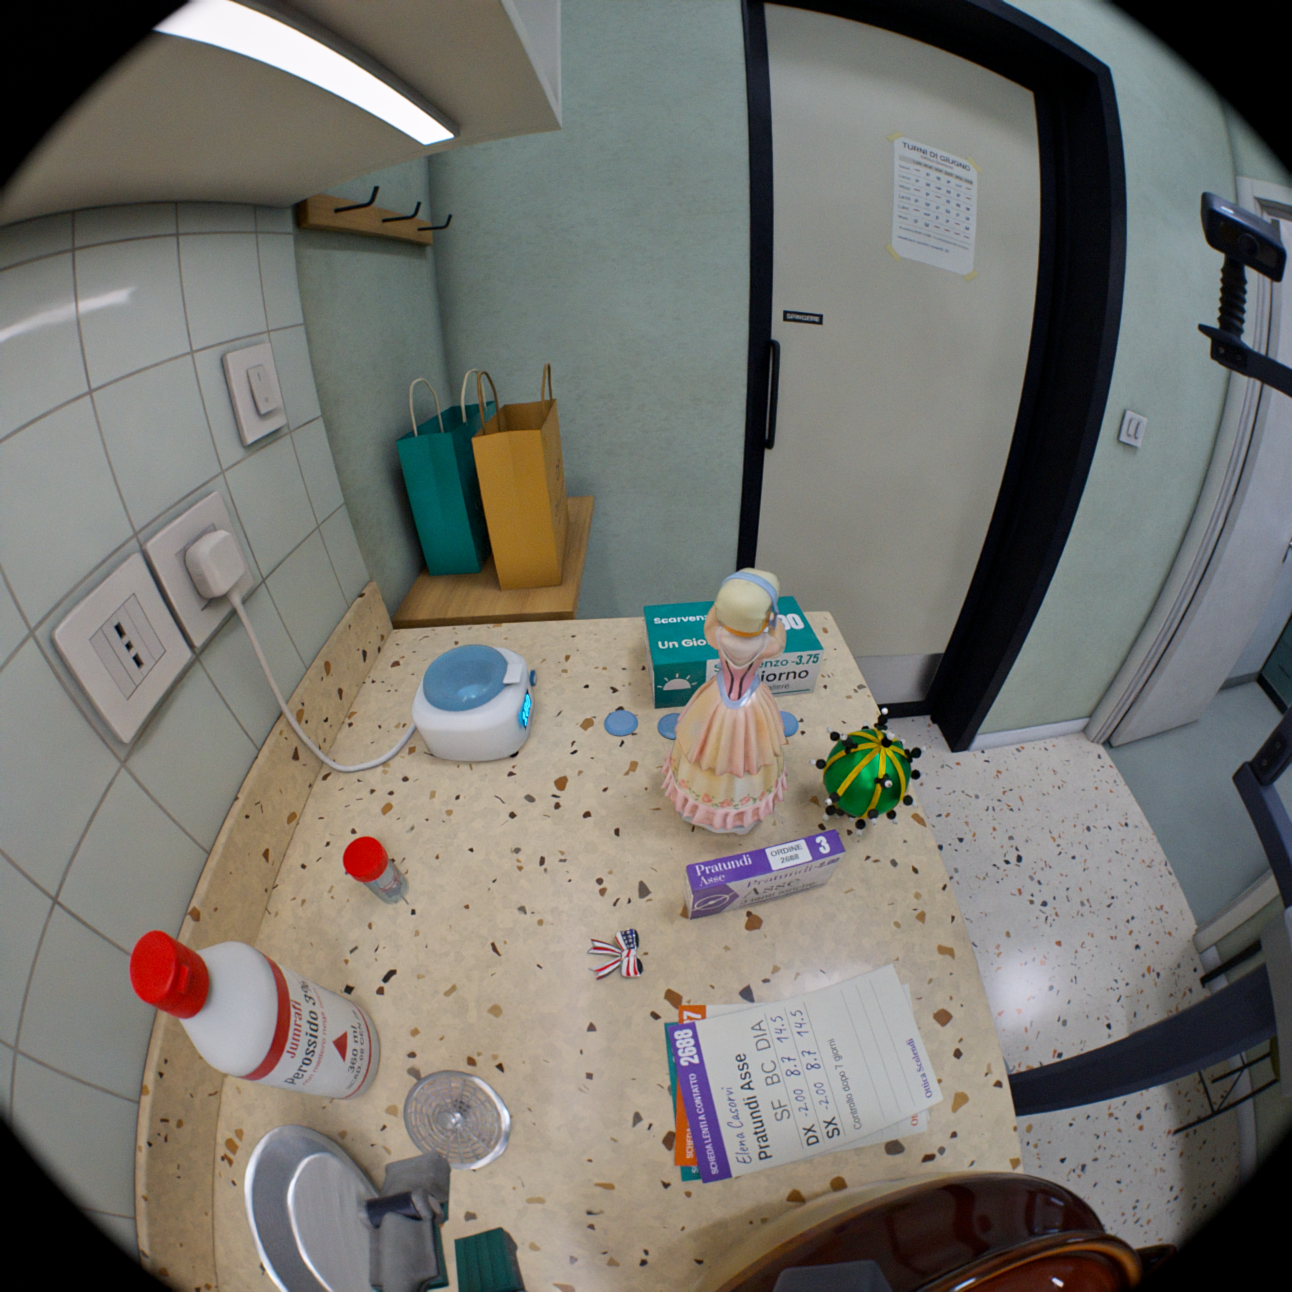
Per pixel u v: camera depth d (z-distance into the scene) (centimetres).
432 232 55.0
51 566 12.0
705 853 33.4
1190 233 32.8
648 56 36.0
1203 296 42.9
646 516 91.7
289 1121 15.2
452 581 63.7
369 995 23.9
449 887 31.0
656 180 52.5
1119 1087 24.0
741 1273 7.4
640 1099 20.2
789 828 34.7
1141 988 67.6
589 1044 23.0
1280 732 17.8
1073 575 100.5
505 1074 21.1
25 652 10.4
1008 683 125.2
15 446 7.7
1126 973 73.2
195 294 18.0
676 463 85.1
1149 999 63.7
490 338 68.6
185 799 22.3
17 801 8.7
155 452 19.1
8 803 8.0
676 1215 14.2
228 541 24.9
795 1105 19.0
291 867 30.7
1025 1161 44.6
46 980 6.6
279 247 24.9
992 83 34.3
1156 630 106.5
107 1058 7.9
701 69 37.8
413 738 42.1
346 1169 13.7
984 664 126.9
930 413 92.5
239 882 25.2
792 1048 21.9
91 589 15.3
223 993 12.0
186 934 18.6
